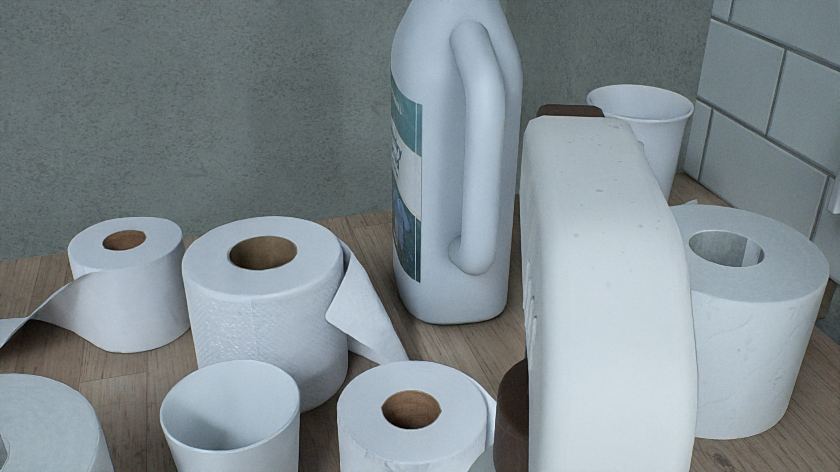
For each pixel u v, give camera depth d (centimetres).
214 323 43.5
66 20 100.5
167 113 110.3
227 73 110.1
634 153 15.2
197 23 105.6
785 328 41.7
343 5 110.3
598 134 16.0
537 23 107.9
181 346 52.5
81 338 53.1
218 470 35.8
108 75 105.4
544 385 11.8
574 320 11.8
